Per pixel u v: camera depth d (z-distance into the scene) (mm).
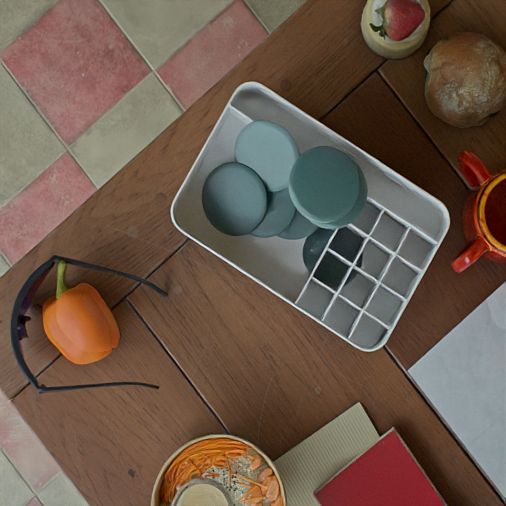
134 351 1425
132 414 1422
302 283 1324
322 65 1437
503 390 1421
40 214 2193
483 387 1422
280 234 1316
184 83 2202
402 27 1373
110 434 1421
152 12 2207
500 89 1385
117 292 1428
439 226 1326
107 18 2207
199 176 1329
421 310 1426
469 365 1423
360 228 1326
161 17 2207
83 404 1423
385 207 1281
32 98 2201
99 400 1423
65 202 2194
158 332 1426
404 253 1325
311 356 1424
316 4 1440
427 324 1425
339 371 1424
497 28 1439
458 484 1418
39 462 2176
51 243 1430
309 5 1440
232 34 2205
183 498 1360
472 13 1440
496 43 1438
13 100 2201
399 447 1400
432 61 1399
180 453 1359
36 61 2204
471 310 1426
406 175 1432
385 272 1278
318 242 1325
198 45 2205
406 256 1325
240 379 1424
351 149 1306
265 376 1424
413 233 1326
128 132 2199
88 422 1422
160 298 1427
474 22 1439
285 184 1296
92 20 2207
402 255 1325
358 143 1434
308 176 1271
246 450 1362
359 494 1398
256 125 1281
